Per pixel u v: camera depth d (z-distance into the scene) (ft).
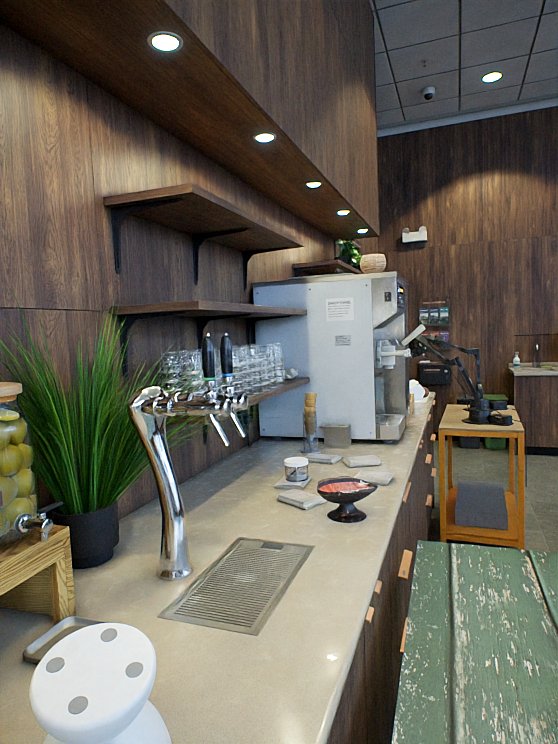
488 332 19.275
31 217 3.813
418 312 20.105
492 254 18.977
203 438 6.328
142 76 4.401
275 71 5.523
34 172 3.846
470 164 18.955
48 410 3.417
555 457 17.034
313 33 7.034
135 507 4.986
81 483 3.969
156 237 5.396
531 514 12.153
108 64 4.184
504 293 18.957
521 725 2.786
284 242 6.923
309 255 10.973
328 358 7.439
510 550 4.908
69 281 4.178
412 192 19.766
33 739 2.174
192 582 3.479
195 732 2.173
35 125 3.861
